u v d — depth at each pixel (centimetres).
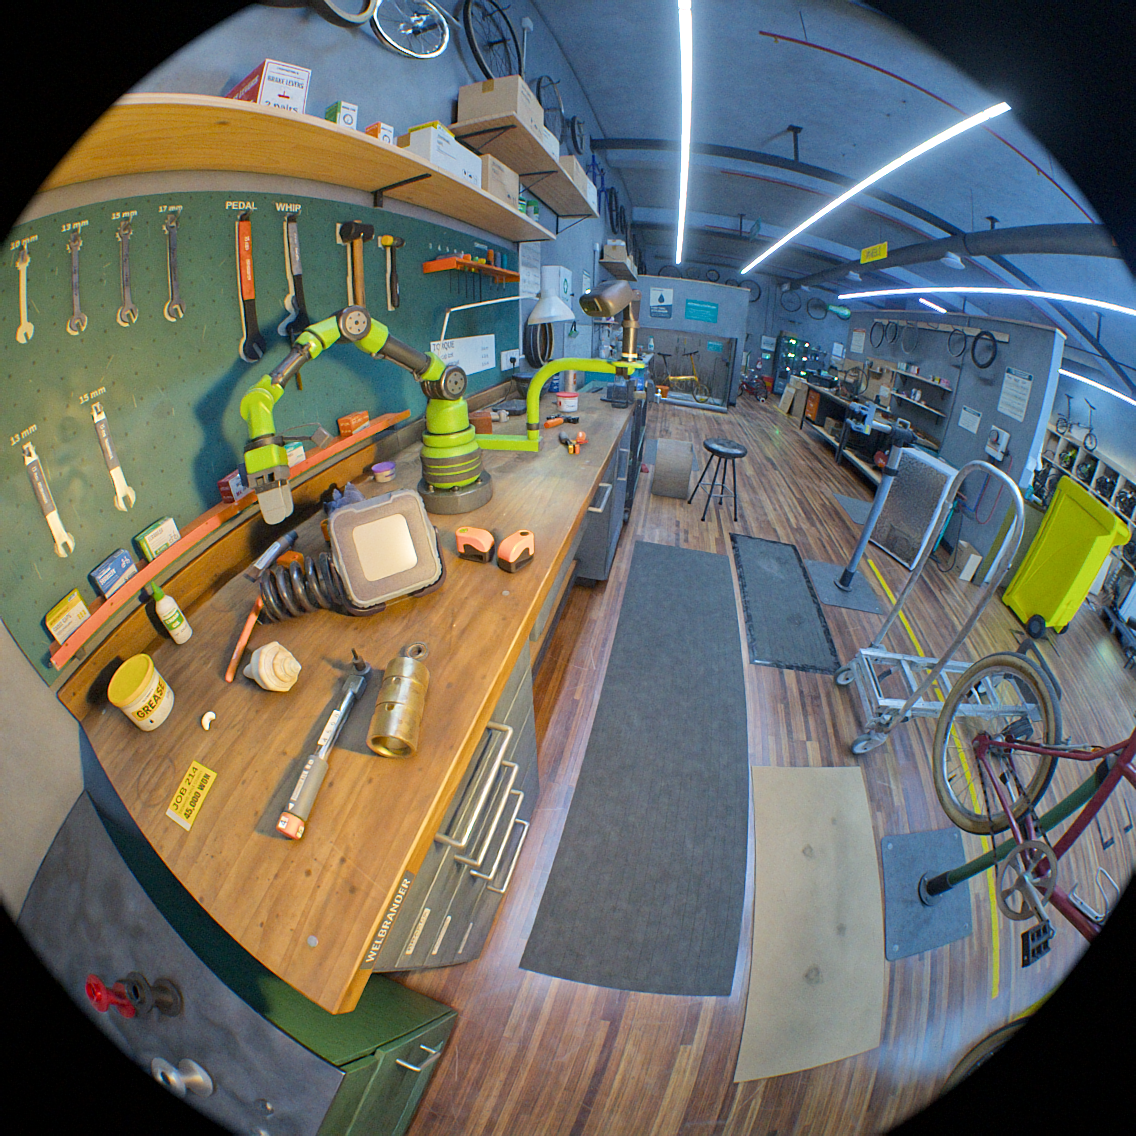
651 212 516.4
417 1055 29.6
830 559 235.6
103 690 34.4
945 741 68.8
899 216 204.2
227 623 52.7
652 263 846.0
